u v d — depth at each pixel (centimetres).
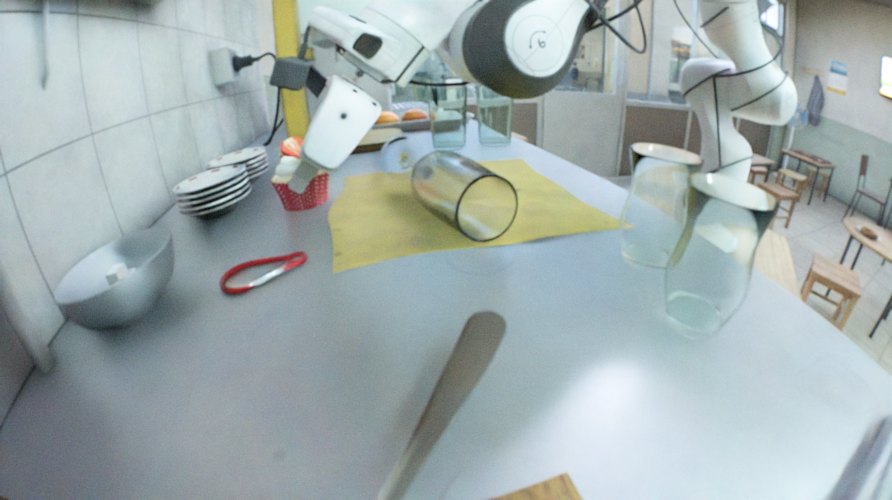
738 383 14.6
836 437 10.0
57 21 13.6
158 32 35.2
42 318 15.9
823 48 270.2
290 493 11.2
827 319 119.0
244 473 11.6
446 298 22.5
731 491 9.9
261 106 99.2
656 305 20.8
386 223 32.6
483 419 14.6
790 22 293.2
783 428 11.6
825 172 333.4
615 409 14.5
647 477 11.4
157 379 15.5
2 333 10.7
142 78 33.3
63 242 19.9
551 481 11.7
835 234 227.5
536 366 17.2
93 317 15.7
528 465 12.6
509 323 20.2
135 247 24.0
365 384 16.5
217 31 59.4
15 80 10.4
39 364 12.9
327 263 26.7
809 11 264.1
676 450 12.2
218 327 19.9
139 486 9.7
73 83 19.1
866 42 197.6
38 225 16.3
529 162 50.2
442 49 33.4
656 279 23.4
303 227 33.0
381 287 23.7
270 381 16.3
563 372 16.8
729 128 55.3
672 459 11.9
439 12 29.2
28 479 6.7
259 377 16.5
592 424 14.0
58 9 13.0
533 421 14.4
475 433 14.0
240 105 78.7
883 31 162.9
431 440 11.8
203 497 10.2
